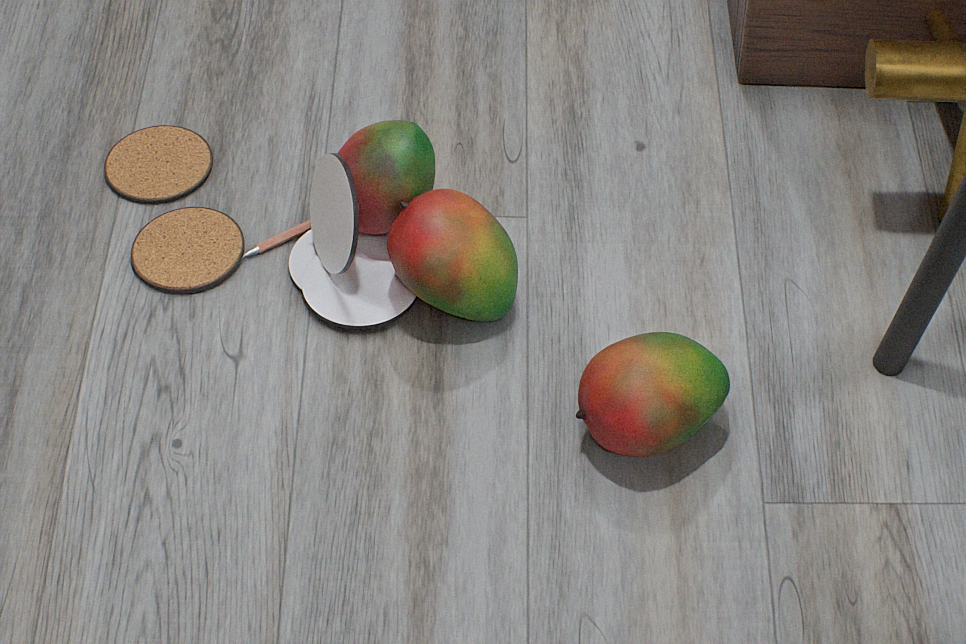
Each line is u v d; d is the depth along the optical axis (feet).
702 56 5.914
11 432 4.887
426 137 5.126
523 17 6.039
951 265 4.654
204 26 6.011
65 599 4.536
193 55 5.913
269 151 5.610
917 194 5.500
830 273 5.281
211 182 5.521
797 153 5.614
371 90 5.796
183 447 4.858
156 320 5.154
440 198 4.984
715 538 4.669
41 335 5.116
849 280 5.263
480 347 5.092
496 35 5.977
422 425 4.911
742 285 5.248
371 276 5.217
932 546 4.647
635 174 5.547
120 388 4.990
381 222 5.157
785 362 5.058
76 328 5.134
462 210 4.970
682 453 4.850
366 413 4.937
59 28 6.013
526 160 5.585
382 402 4.962
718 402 4.743
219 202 5.465
